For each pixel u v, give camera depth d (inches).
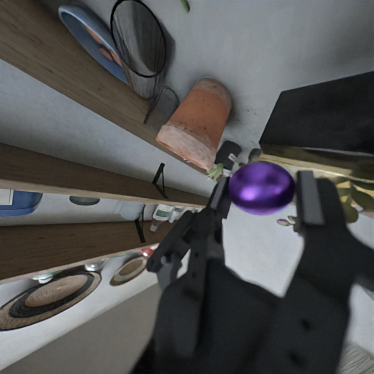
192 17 4.17
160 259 3.05
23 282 17.05
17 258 10.93
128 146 16.36
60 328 27.64
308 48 3.42
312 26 3.03
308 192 2.05
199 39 4.74
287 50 3.69
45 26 8.21
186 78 7.24
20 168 8.31
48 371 26.75
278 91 5.05
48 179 8.73
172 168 23.52
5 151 9.15
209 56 5.18
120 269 27.99
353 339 20.77
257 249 33.90
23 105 9.74
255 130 8.59
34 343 24.87
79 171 12.12
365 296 20.83
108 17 6.02
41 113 10.50
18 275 10.06
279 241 30.79
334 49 3.19
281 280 28.95
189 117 6.18
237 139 11.57
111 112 12.73
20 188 7.48
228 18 3.71
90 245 15.34
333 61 3.40
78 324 31.44
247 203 2.68
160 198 16.75
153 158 19.73
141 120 14.92
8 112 9.49
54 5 7.26
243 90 5.92
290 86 4.62
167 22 4.77
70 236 15.10
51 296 21.04
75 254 13.57
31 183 7.67
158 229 25.76
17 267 10.43
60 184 8.89
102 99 11.80
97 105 11.80
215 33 4.26
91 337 33.22
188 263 2.31
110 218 20.58
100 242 16.39
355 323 20.96
